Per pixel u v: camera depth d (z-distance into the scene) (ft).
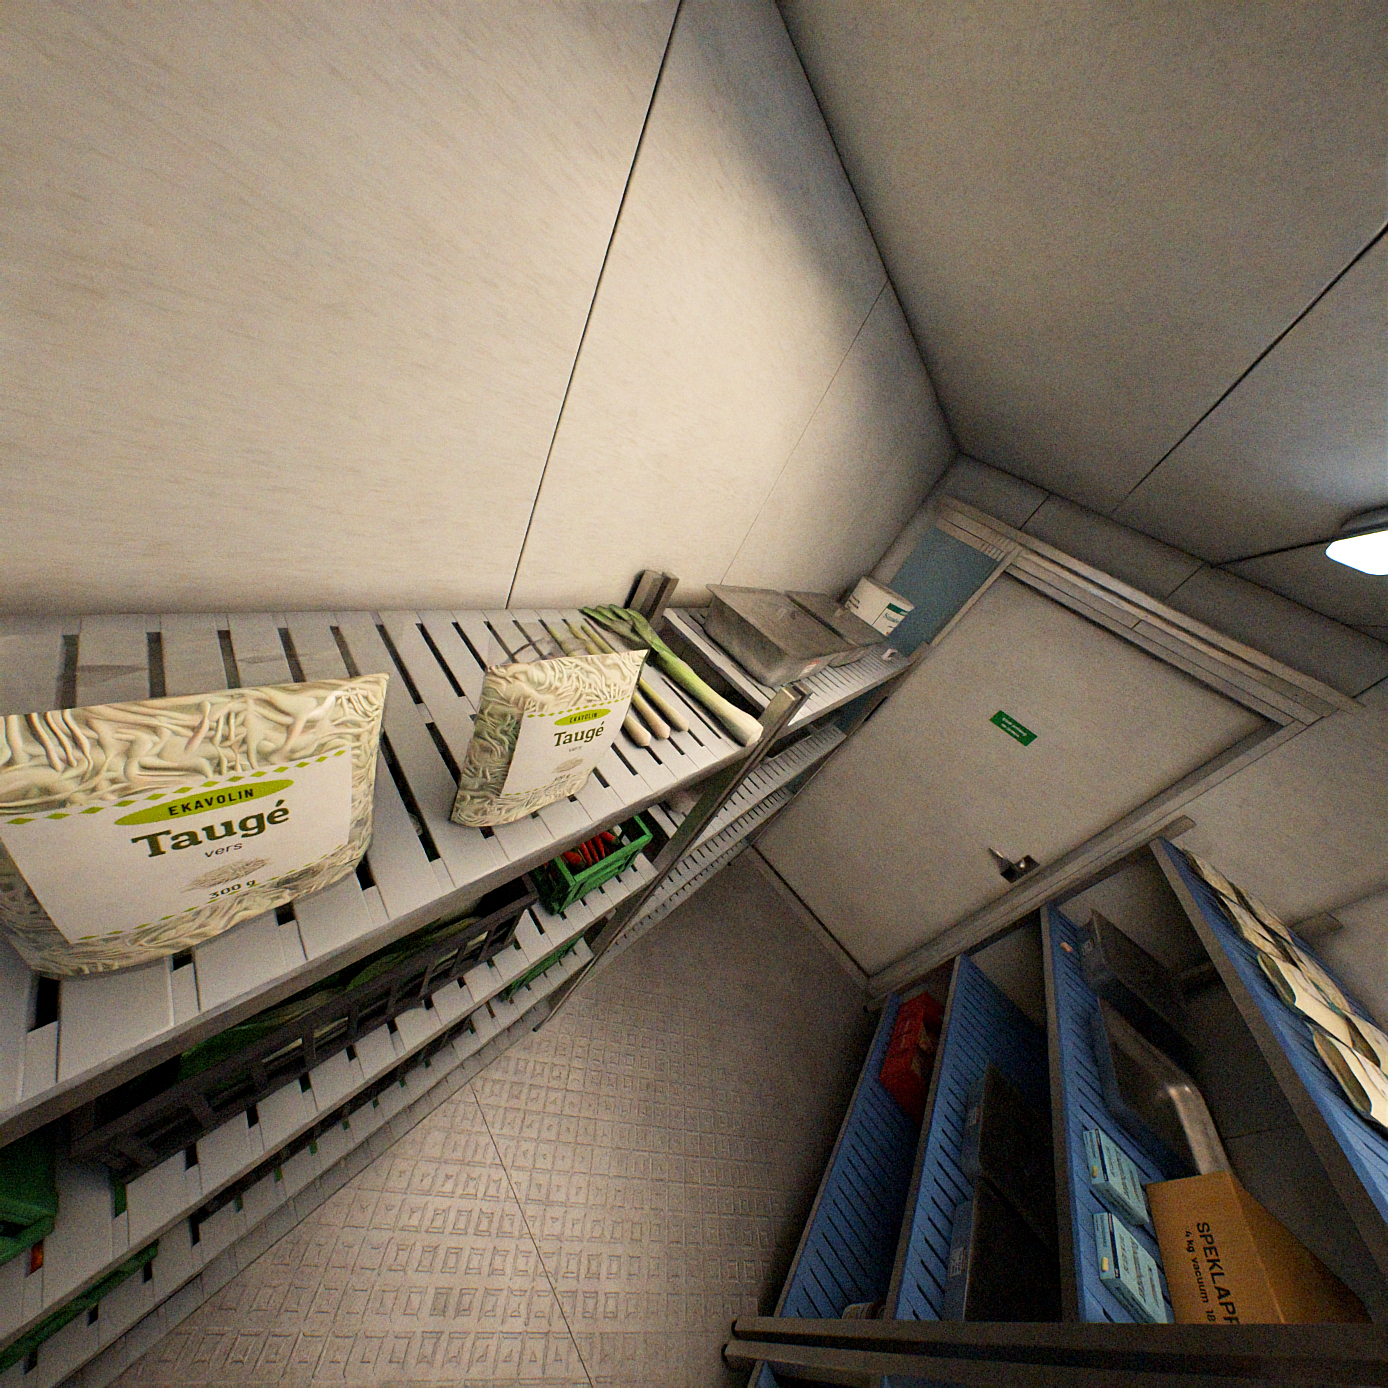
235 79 0.828
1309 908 3.871
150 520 1.159
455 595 1.971
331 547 1.505
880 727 6.617
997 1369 2.070
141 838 0.550
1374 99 0.846
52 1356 1.554
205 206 0.902
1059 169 1.343
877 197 1.898
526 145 1.164
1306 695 3.742
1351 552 2.007
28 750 0.462
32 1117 0.602
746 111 1.449
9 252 0.791
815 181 1.781
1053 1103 2.970
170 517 1.182
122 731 0.516
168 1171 1.271
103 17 0.711
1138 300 1.661
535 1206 3.703
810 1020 6.174
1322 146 0.956
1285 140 0.982
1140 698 4.685
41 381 0.906
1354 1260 2.319
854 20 1.240
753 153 1.553
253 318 1.050
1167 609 4.101
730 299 1.894
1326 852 3.773
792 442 2.900
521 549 2.066
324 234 1.037
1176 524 3.607
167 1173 1.268
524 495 1.874
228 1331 2.698
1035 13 1.010
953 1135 3.698
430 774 1.251
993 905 5.725
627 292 1.597
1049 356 2.350
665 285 1.670
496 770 1.047
